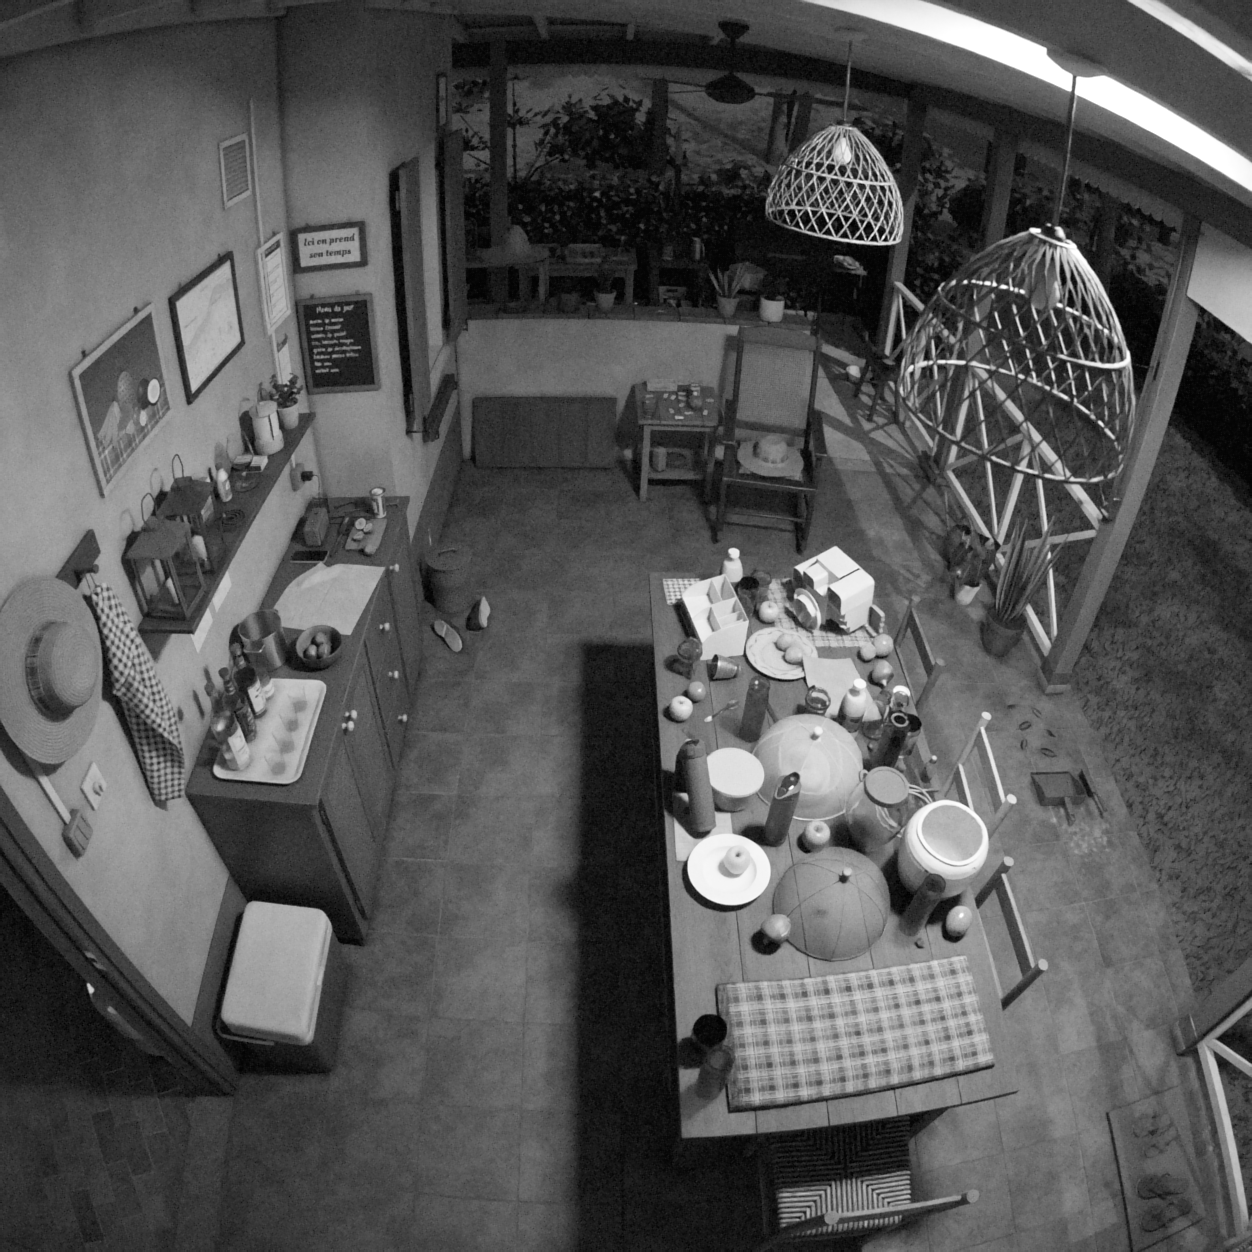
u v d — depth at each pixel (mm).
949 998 1887
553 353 4912
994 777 2349
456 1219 2023
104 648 1704
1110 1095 2237
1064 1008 2555
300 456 3211
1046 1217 1913
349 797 2576
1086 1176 2003
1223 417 6469
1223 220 2101
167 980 1941
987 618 4000
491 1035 2547
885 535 4866
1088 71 770
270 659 2563
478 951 2796
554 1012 2629
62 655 1374
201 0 1518
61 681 1367
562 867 3092
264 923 2410
